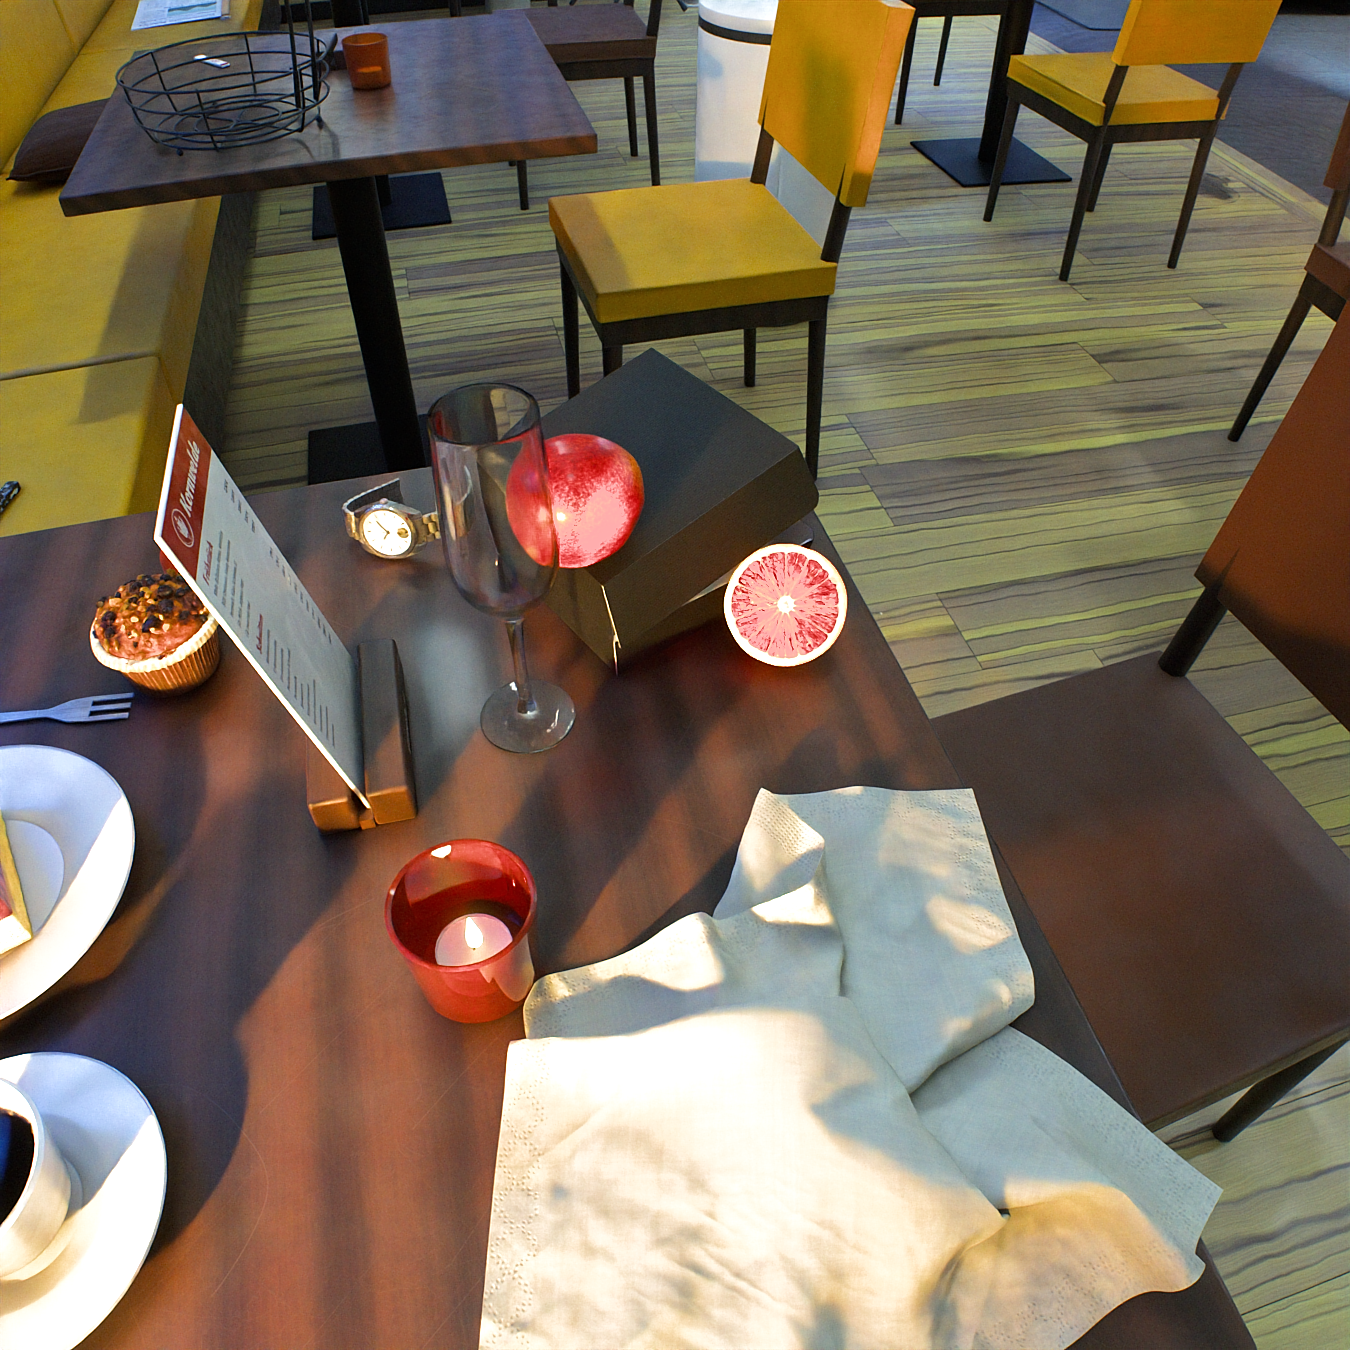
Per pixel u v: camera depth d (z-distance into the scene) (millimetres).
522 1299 407
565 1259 417
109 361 1485
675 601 625
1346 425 810
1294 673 902
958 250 2775
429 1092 468
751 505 622
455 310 2507
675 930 500
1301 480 860
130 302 1598
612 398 678
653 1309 399
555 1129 453
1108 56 2628
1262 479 899
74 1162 434
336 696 569
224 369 2060
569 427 669
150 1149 430
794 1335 384
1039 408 2225
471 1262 417
